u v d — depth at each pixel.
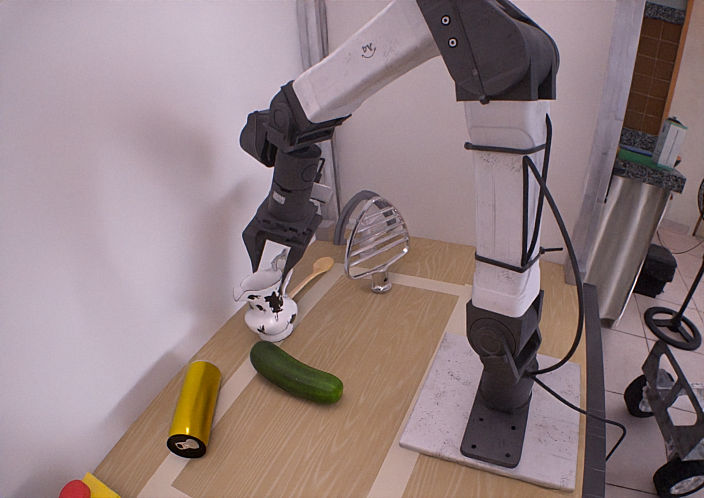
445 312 0.618
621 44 0.384
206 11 0.342
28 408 0.302
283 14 0.468
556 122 0.544
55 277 0.306
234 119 0.482
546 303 0.636
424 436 0.435
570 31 0.423
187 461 0.422
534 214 0.291
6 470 0.278
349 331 0.588
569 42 0.437
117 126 0.314
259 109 0.522
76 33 0.217
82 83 0.251
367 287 0.676
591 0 0.374
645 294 2.198
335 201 0.787
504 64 0.196
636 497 1.246
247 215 0.591
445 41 0.205
